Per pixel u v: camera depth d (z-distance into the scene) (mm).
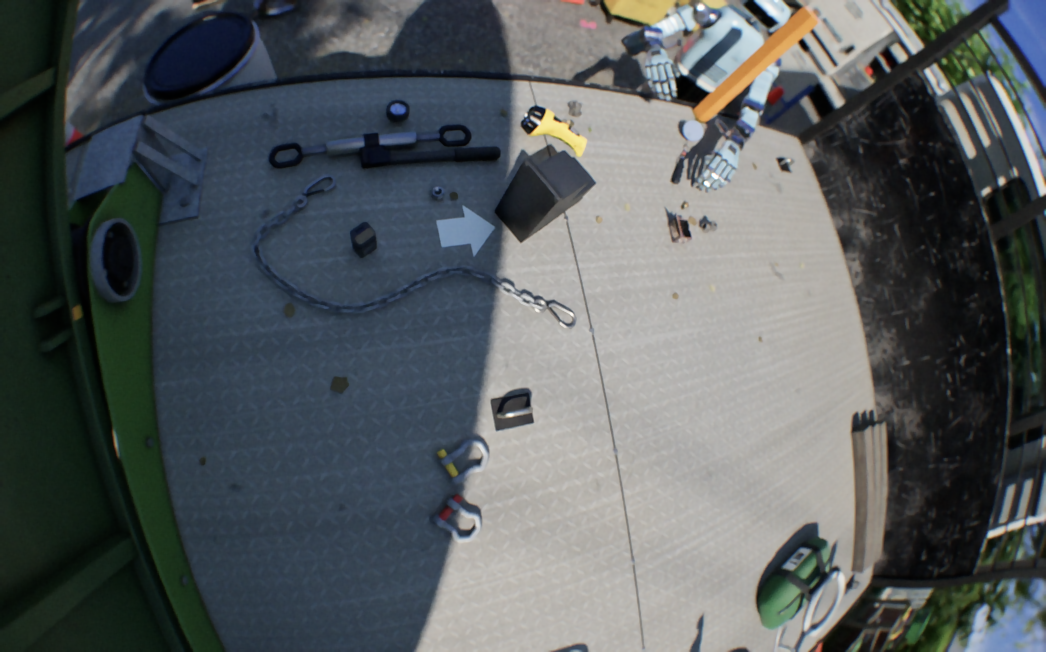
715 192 1208
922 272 1049
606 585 813
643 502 887
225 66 832
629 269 1020
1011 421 484
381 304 807
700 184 1192
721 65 1338
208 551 582
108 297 463
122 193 512
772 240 1256
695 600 866
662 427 947
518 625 735
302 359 742
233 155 777
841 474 1150
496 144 989
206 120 769
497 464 811
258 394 699
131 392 525
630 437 915
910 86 849
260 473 665
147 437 550
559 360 905
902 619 1571
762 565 955
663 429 947
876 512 1105
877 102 1065
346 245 820
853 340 1328
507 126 1013
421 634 674
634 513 874
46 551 146
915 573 858
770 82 1224
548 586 776
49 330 342
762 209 1279
